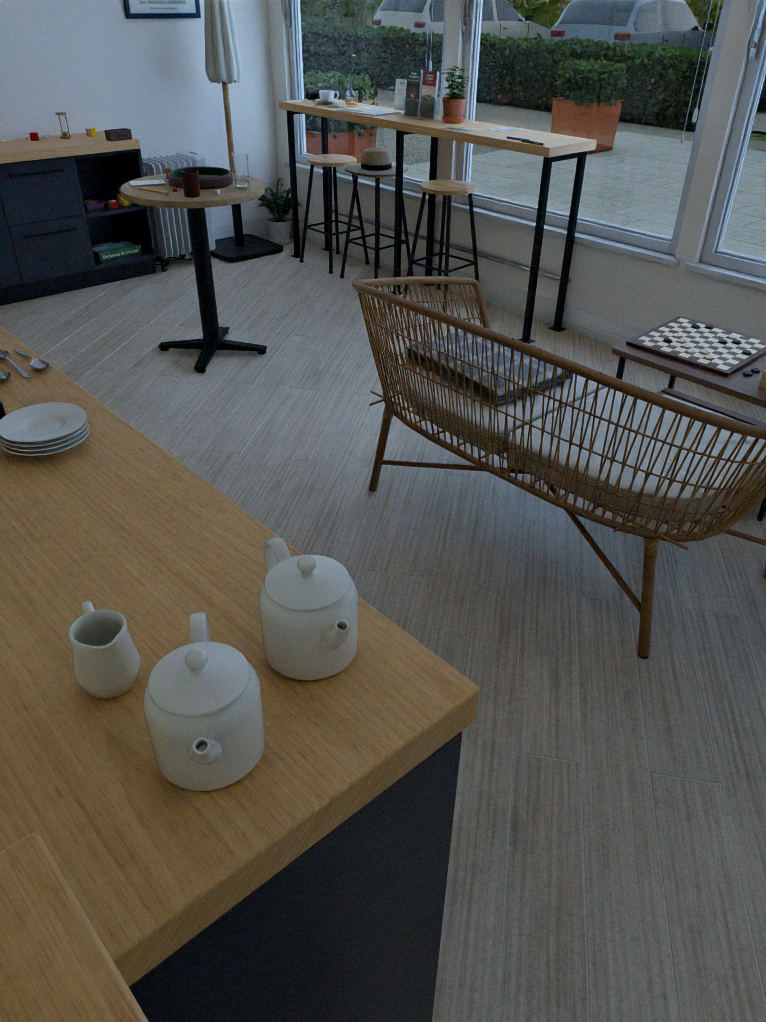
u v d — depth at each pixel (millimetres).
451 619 2147
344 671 749
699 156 3202
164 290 4427
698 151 3198
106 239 4656
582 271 3825
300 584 709
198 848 592
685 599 2234
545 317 4084
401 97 4164
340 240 5093
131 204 4454
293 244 5266
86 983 232
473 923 1447
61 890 255
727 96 3038
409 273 4238
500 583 2281
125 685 708
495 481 2756
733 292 3308
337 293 4432
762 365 2601
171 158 4580
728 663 2022
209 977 620
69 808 619
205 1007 637
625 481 1923
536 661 2017
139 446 1108
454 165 4195
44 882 257
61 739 676
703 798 1681
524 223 3939
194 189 3063
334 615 701
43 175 3996
